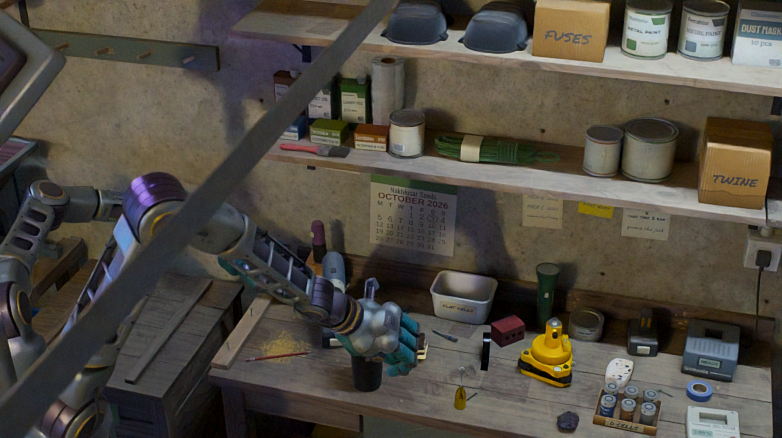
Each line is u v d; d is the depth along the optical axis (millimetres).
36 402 760
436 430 2545
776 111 2433
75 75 2963
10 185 3245
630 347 2680
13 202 3278
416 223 2881
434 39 2370
